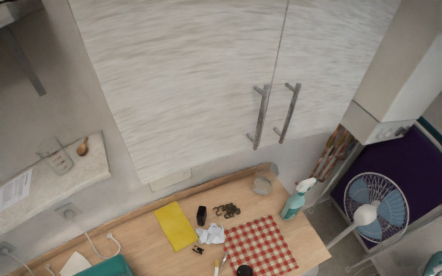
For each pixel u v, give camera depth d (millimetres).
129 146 353
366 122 674
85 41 163
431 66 380
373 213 867
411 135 787
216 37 228
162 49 218
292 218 995
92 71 367
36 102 351
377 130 672
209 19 198
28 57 256
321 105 448
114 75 223
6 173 449
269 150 1003
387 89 512
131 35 183
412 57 370
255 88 338
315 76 354
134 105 283
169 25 189
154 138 365
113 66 211
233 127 424
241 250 925
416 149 796
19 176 468
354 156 1464
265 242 942
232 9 192
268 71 315
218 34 224
